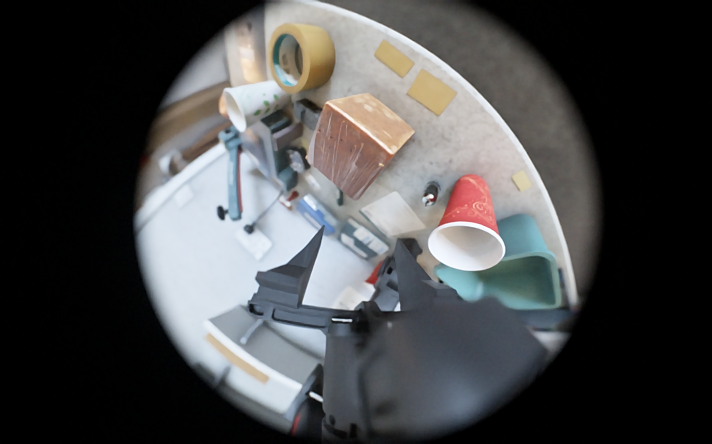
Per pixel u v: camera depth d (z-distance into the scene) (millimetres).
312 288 524
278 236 542
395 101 162
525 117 435
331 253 609
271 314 76
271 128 237
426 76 121
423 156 200
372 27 100
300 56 155
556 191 518
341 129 133
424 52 104
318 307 92
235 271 419
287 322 79
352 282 597
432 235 148
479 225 103
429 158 197
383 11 383
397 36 100
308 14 100
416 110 158
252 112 172
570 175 418
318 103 214
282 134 236
